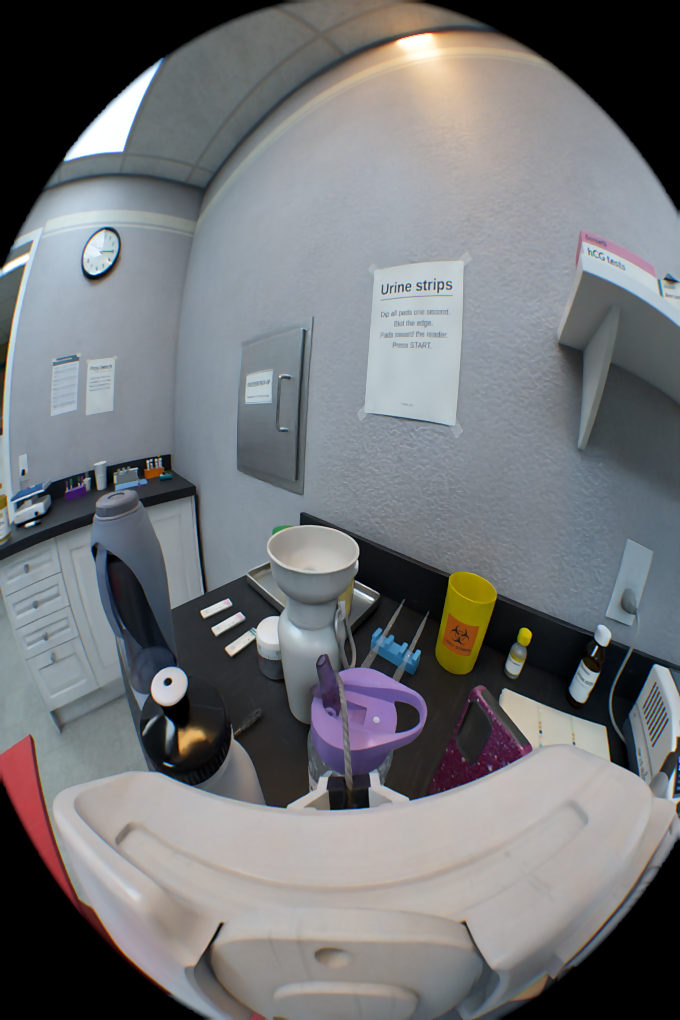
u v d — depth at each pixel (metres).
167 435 1.432
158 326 1.151
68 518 0.610
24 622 0.350
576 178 0.134
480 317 0.375
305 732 0.289
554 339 0.300
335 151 0.437
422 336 0.448
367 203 0.440
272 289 0.678
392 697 0.168
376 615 0.525
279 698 0.327
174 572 1.185
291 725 0.294
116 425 1.082
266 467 0.781
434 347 0.439
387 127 0.332
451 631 0.387
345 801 0.104
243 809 0.064
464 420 0.436
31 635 0.388
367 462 0.580
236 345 0.838
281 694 0.334
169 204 0.817
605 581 0.301
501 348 0.366
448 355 0.427
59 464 0.748
